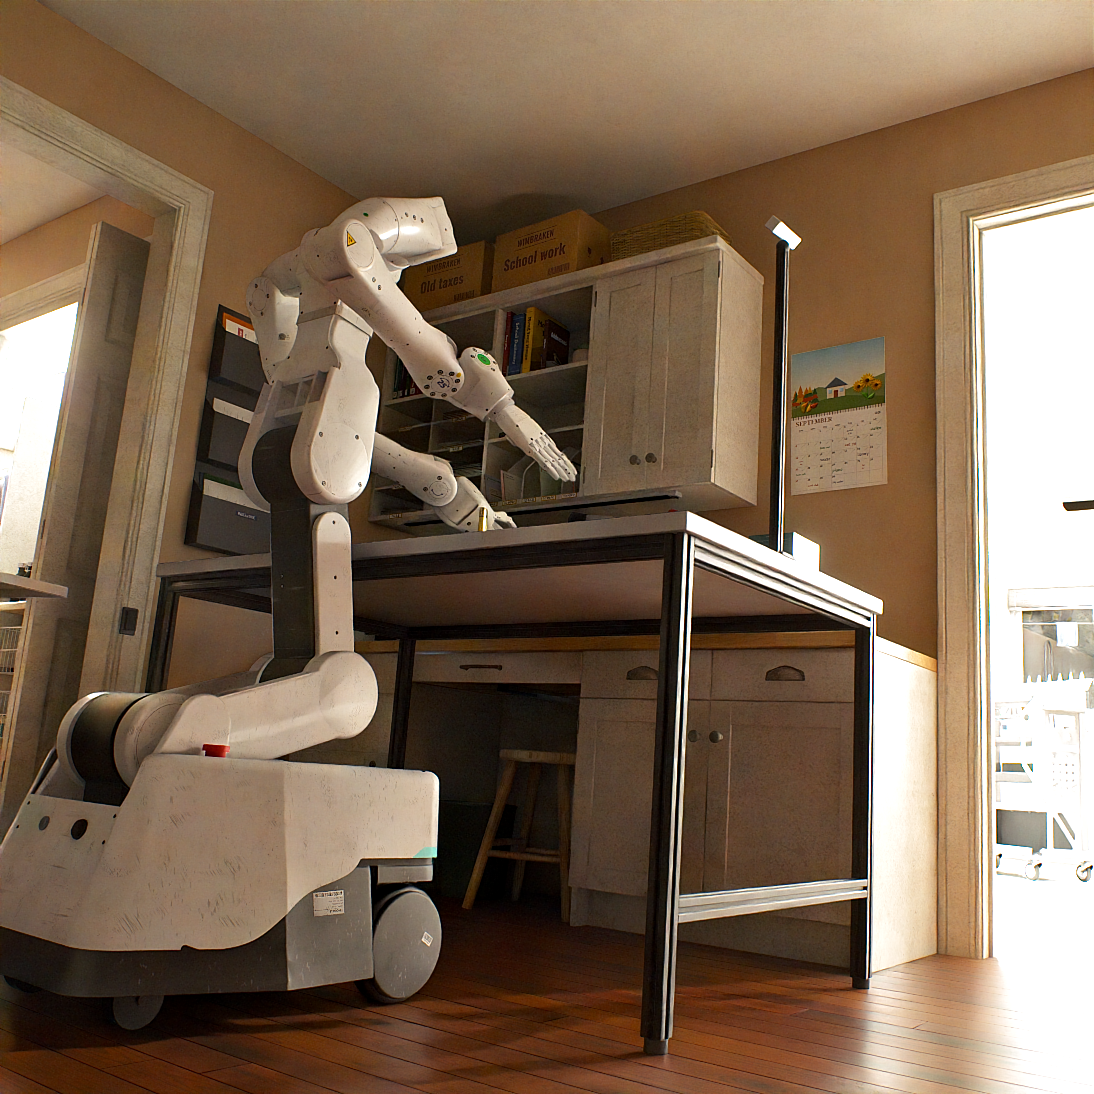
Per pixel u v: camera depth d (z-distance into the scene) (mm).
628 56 3127
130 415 3290
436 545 2021
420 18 3025
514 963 2218
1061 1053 1718
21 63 2998
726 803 2614
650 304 3396
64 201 4197
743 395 3339
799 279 3442
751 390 3388
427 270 4046
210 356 3454
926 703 2818
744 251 3589
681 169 3693
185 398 3367
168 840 1508
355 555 2150
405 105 3438
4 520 4487
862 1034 1774
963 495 2971
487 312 3830
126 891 1457
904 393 3151
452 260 3981
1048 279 4272
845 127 3389
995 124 3156
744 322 3382
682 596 1695
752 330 3425
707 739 2681
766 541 2199
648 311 3395
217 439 3377
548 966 2211
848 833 2423
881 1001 2069
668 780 1636
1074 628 7836
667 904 1596
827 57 3067
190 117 3451
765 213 3571
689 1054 1571
